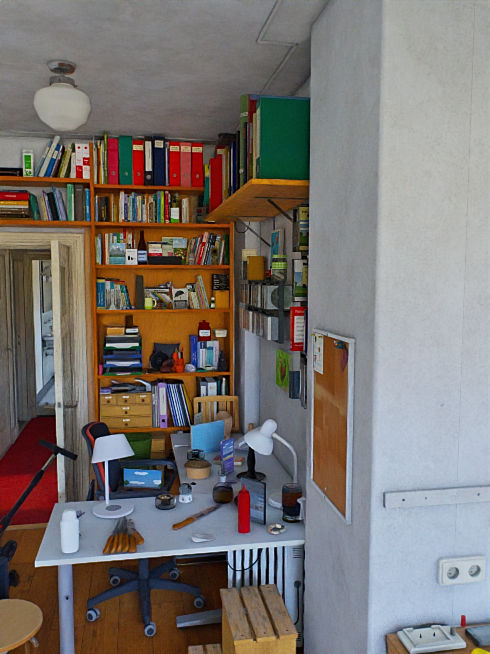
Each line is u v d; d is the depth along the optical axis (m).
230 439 3.321
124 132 3.953
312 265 2.290
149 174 3.968
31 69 2.744
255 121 2.400
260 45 2.451
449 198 1.697
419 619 1.807
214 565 3.793
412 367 1.725
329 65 2.056
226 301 4.174
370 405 1.741
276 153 2.348
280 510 2.811
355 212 1.836
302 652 2.920
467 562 1.794
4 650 2.241
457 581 1.794
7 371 6.383
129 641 3.004
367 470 1.771
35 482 3.311
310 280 2.319
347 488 1.898
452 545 1.804
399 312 1.701
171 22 2.230
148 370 4.116
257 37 2.368
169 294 4.356
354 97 1.829
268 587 2.567
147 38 2.381
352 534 1.904
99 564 3.802
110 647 2.955
